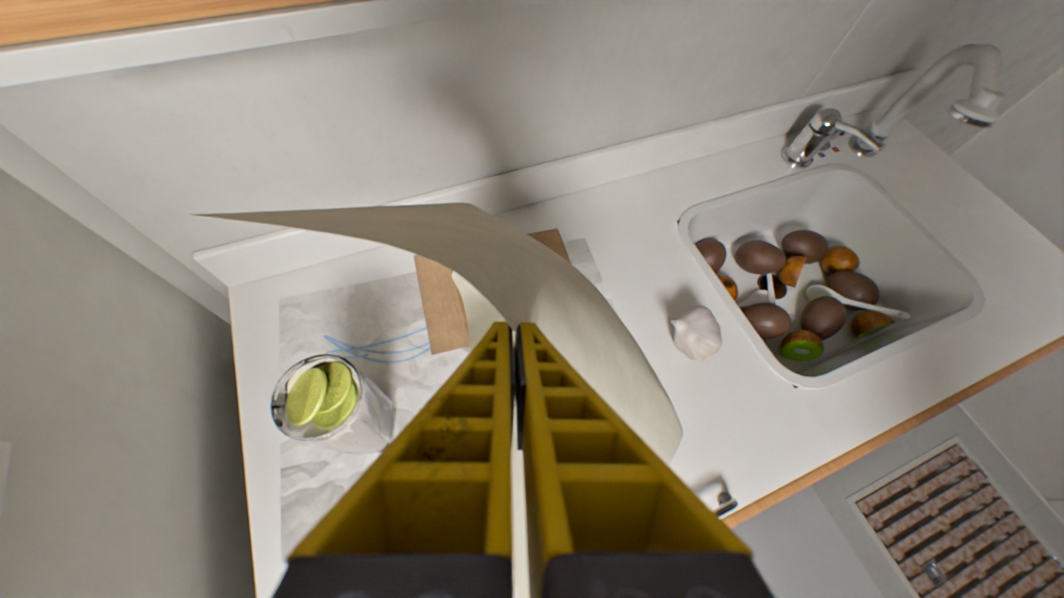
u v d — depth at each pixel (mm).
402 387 469
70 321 320
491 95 437
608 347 187
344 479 420
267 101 355
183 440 399
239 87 337
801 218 769
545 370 77
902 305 673
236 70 326
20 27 168
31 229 313
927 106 880
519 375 78
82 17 173
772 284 690
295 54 333
